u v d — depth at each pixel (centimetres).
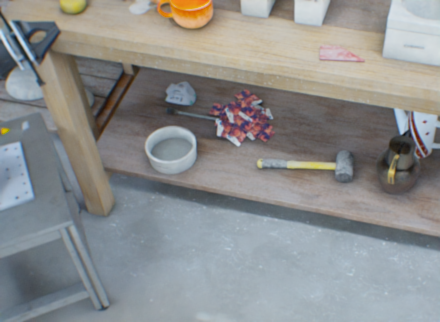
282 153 220.7
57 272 213.0
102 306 202.7
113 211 229.1
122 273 212.8
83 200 232.3
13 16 162.2
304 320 202.0
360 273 212.9
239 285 210.0
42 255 217.3
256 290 208.8
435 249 219.0
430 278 211.7
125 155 220.0
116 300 206.4
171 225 225.2
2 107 245.7
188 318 202.4
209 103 236.4
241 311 204.0
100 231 223.6
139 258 216.6
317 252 218.1
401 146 195.6
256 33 157.9
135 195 233.7
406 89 147.0
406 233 223.2
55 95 183.6
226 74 164.0
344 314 203.3
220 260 216.1
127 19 161.5
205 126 228.9
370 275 212.4
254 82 163.8
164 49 155.7
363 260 216.1
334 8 164.5
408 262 215.6
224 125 222.0
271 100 237.4
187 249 218.9
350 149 221.9
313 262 215.6
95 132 237.0
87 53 170.4
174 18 156.9
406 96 155.2
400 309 204.5
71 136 196.5
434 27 142.5
